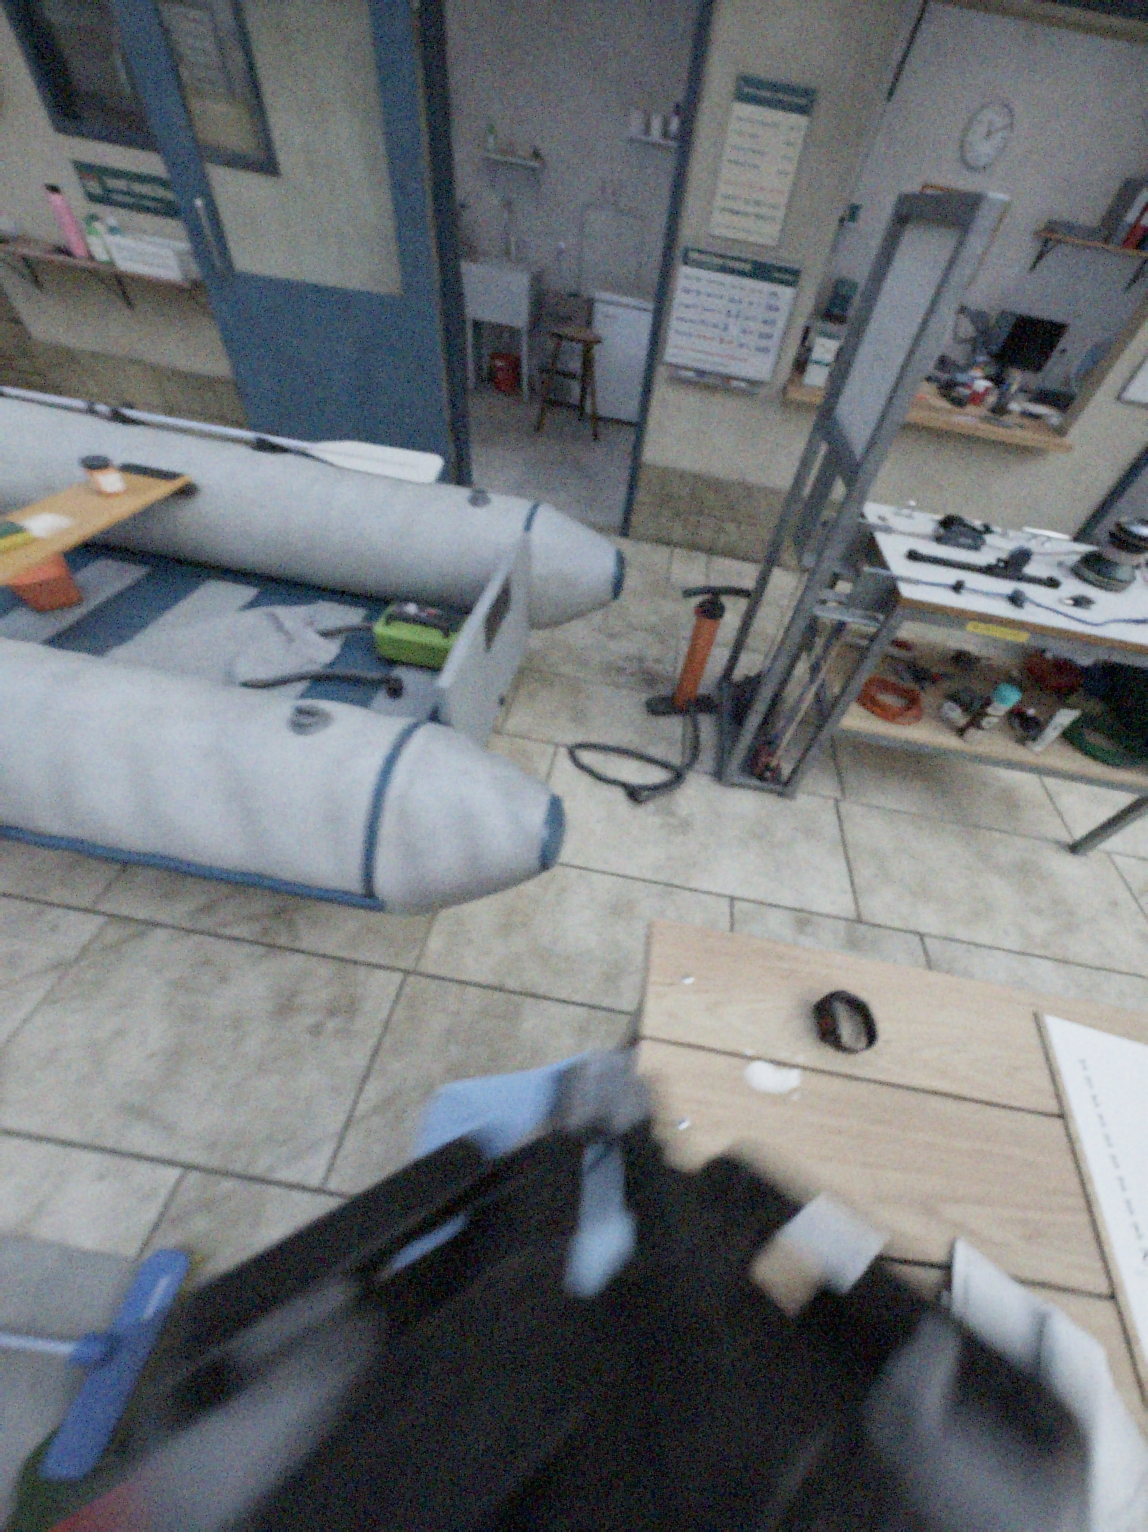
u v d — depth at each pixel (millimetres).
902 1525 55
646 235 4197
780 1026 592
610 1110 134
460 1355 68
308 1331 69
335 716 962
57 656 989
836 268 4185
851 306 4152
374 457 1644
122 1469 61
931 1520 56
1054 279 4065
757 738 2118
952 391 2956
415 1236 87
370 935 1430
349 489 1584
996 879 1845
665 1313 71
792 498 1729
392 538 1585
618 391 4432
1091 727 1840
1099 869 1940
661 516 3081
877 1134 535
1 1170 1036
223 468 1578
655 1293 77
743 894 1669
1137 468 2595
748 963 636
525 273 3998
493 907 1530
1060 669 2012
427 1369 66
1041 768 1695
